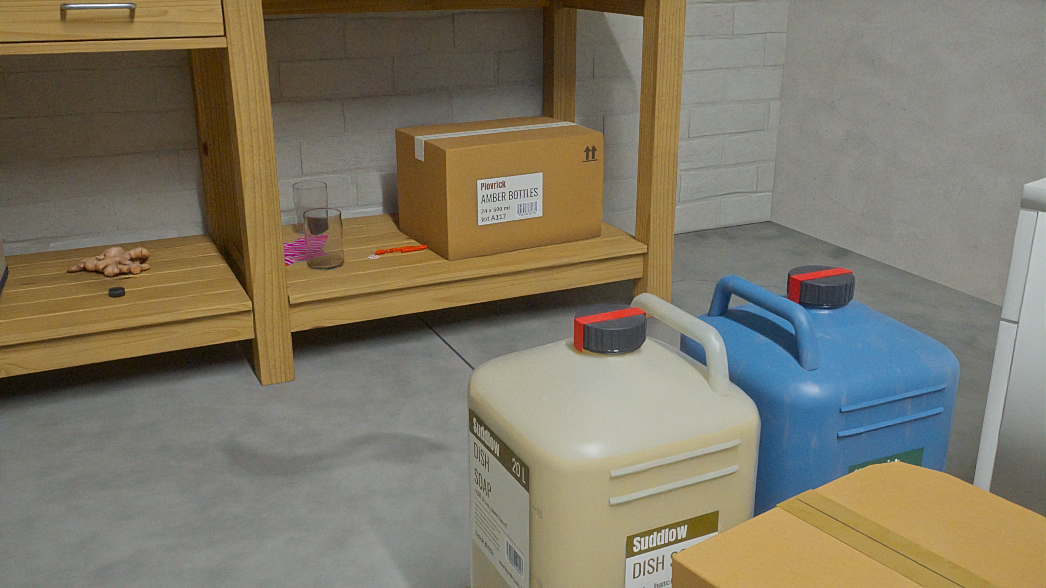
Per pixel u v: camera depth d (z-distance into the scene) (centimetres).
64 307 201.8
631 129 300.9
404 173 245.1
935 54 263.6
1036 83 238.4
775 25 311.4
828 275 118.5
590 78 290.4
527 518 100.2
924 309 254.0
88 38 177.8
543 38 277.4
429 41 266.5
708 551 84.2
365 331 240.4
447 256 230.1
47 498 169.2
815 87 305.9
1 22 171.7
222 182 246.2
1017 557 83.6
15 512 165.2
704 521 102.5
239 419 196.4
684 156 312.0
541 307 255.9
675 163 237.8
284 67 252.7
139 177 246.2
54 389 210.0
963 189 261.5
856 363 111.1
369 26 258.6
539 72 282.6
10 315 197.6
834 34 295.6
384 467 178.3
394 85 266.4
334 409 200.4
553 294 265.3
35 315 197.6
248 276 206.0
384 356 225.9
